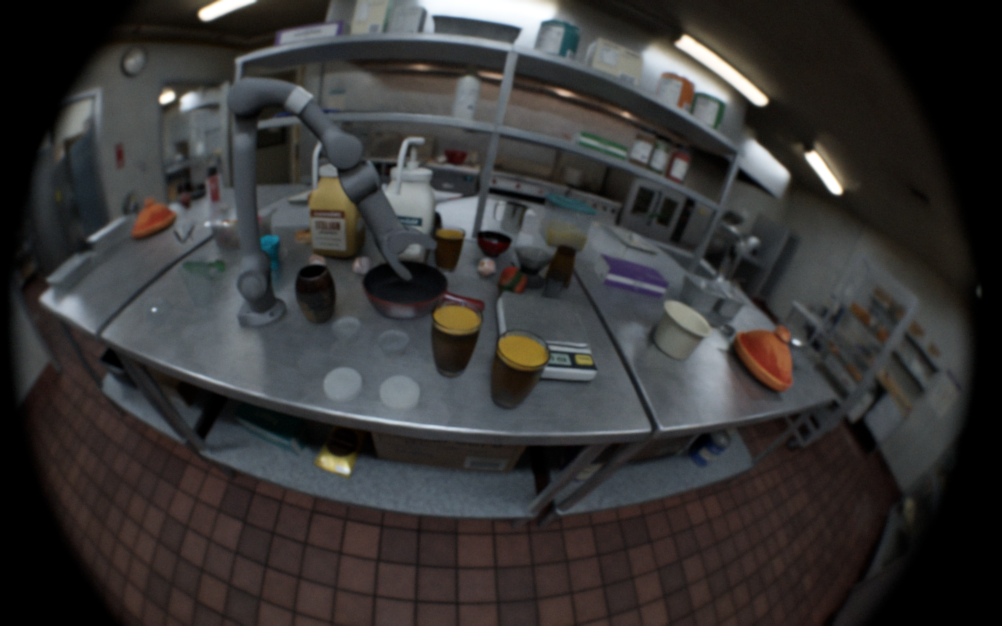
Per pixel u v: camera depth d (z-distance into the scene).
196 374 0.343
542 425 0.456
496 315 0.685
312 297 0.485
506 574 0.852
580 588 0.812
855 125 0.621
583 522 1.078
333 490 0.784
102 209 0.776
